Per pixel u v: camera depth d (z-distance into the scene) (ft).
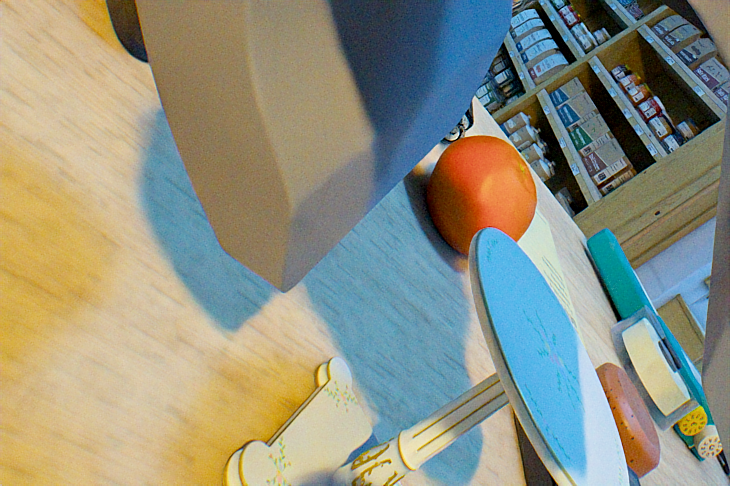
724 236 0.236
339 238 0.326
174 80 0.228
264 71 0.213
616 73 9.367
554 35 12.513
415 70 0.319
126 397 0.362
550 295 0.555
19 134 0.398
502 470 0.724
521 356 0.397
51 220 0.383
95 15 0.533
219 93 0.220
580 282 1.808
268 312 0.515
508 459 0.754
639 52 9.707
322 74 0.245
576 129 8.380
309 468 0.437
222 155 0.242
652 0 11.888
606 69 9.641
